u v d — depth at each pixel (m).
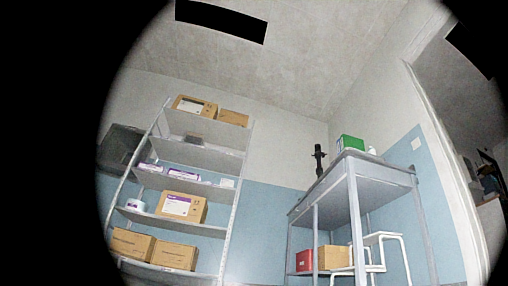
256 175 2.470
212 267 1.802
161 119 2.321
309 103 3.133
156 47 2.271
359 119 2.422
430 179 1.279
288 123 3.132
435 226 1.164
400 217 1.472
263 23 2.098
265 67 2.614
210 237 1.905
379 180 1.291
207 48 2.359
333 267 1.466
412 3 1.722
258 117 2.952
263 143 2.753
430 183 1.272
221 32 2.171
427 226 1.180
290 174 2.672
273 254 2.087
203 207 1.665
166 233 1.776
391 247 1.488
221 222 2.041
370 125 2.154
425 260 1.171
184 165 2.173
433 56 2.227
